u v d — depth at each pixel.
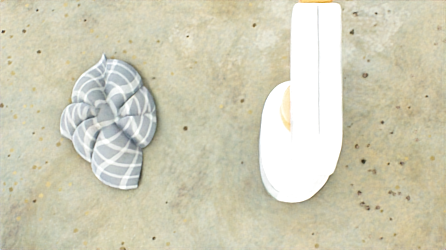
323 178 0.450
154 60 0.565
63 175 0.549
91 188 0.546
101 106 0.540
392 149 0.542
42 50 0.571
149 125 0.542
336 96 0.325
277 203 0.537
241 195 0.540
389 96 0.550
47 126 0.558
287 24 0.566
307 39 0.330
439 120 0.545
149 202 0.542
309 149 0.328
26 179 0.550
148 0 0.576
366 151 0.542
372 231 0.530
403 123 0.545
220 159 0.546
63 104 0.561
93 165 0.539
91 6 0.577
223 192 0.541
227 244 0.532
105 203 0.543
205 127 0.552
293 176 0.439
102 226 0.539
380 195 0.535
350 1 0.568
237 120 0.552
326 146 0.326
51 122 0.558
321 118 0.324
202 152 0.548
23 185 0.549
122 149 0.533
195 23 0.570
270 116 0.449
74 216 0.542
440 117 0.545
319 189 0.502
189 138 0.550
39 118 0.559
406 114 0.547
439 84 0.550
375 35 0.561
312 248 0.529
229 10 0.571
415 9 0.564
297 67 0.328
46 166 0.551
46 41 0.572
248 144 0.547
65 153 0.552
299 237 0.531
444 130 0.543
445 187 0.534
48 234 0.540
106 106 0.544
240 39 0.565
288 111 0.366
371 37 0.561
